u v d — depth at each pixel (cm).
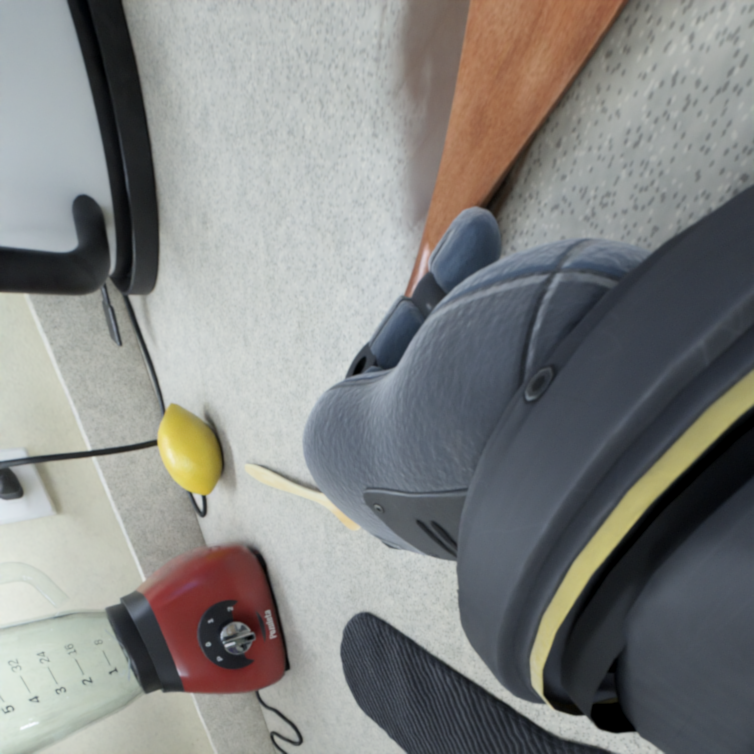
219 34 20.6
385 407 7.6
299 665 46.1
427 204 15.8
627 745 18.1
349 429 8.9
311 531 32.5
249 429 34.0
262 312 26.6
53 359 43.3
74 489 48.7
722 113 9.8
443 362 6.1
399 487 8.5
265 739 69.5
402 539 11.4
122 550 53.0
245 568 40.5
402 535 10.6
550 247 5.1
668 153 10.7
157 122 27.5
